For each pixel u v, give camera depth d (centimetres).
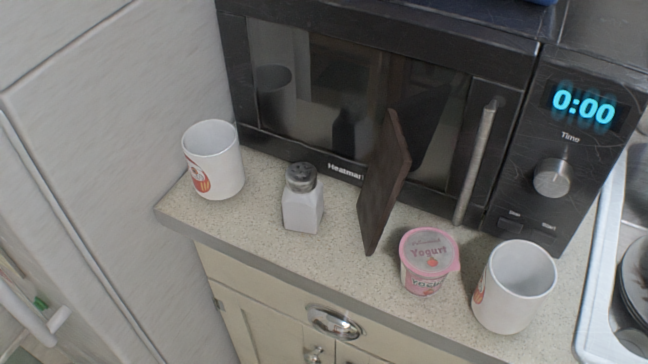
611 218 65.9
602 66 42.2
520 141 50.8
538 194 54.5
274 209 68.9
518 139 50.8
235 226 67.0
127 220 65.7
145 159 64.9
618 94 41.6
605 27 46.8
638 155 79.0
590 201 51.4
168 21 59.3
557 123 47.1
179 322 88.4
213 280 86.8
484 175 56.6
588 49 43.8
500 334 55.3
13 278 77.1
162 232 74.3
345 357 82.0
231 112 80.5
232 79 66.0
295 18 53.8
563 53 43.6
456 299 58.7
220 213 68.6
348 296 59.4
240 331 99.2
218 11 58.6
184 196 70.9
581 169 49.2
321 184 63.5
